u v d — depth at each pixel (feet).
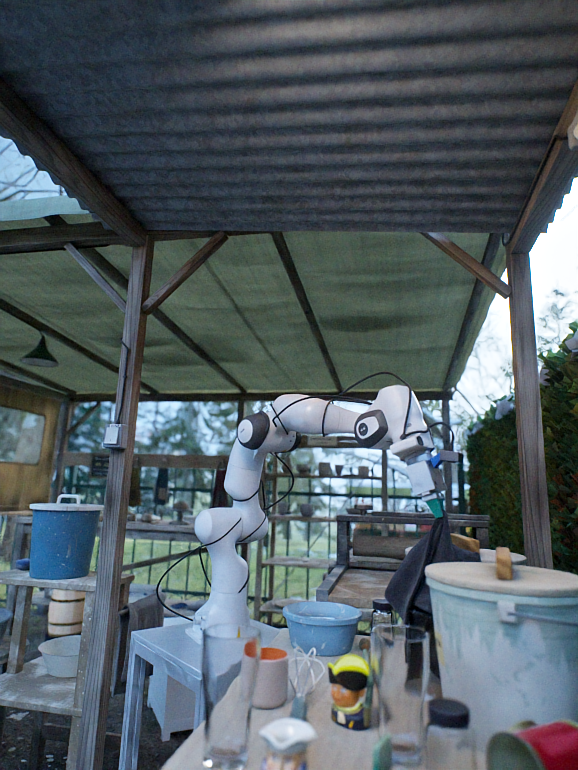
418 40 3.210
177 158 4.747
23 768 6.637
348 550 7.367
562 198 4.631
